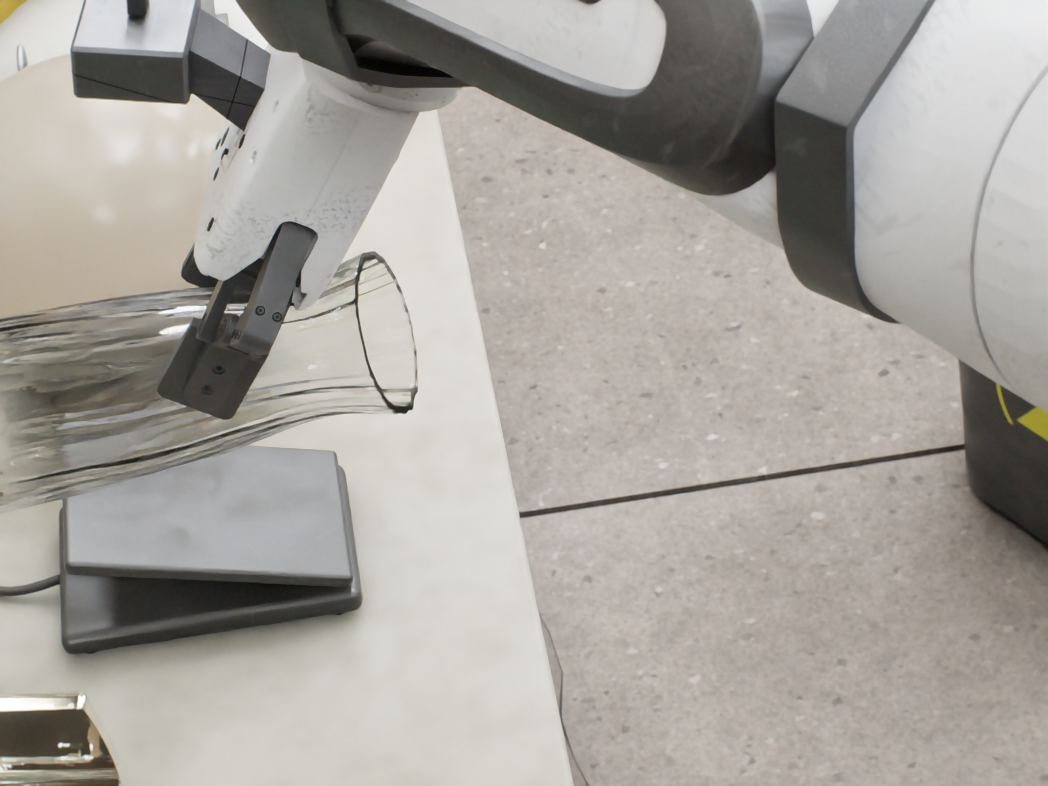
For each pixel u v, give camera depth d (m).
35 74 1.237
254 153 0.918
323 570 1.172
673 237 2.532
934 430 2.316
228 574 1.159
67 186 1.185
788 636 2.153
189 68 0.922
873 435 2.316
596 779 2.058
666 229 2.541
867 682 2.112
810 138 0.589
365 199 0.921
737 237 2.526
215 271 0.941
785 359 2.396
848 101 0.582
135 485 1.185
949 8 0.589
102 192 1.185
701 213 2.556
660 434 2.335
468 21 0.670
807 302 2.450
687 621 2.172
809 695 2.106
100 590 1.191
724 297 2.463
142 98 0.925
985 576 2.186
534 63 0.649
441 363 1.311
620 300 2.470
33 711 1.064
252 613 1.178
